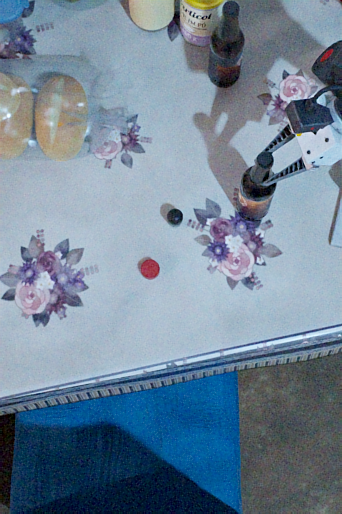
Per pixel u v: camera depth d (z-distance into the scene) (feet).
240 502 5.733
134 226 5.034
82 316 4.902
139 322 4.890
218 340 4.833
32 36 5.343
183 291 4.934
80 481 5.688
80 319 4.898
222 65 4.948
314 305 4.898
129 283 4.948
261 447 7.281
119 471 5.681
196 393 5.846
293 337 4.825
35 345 4.860
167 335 4.858
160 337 4.855
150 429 5.787
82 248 5.003
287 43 5.320
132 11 5.196
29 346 4.859
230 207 5.058
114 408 5.826
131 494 5.694
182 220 4.958
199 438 5.707
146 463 5.672
